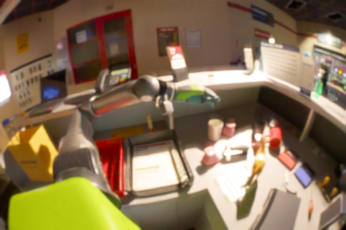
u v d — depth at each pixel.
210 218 0.430
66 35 2.649
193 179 0.434
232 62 3.649
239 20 3.057
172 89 0.375
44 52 2.442
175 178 0.497
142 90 0.340
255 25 3.200
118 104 0.389
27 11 1.163
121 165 0.522
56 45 2.695
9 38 1.102
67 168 0.163
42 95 0.705
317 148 0.417
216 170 0.520
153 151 0.655
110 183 0.482
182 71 0.780
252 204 0.331
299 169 0.363
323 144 0.396
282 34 3.517
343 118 0.209
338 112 0.265
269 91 0.936
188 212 0.601
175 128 0.847
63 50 2.833
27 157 0.334
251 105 1.043
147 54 3.335
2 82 1.252
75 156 0.186
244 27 3.187
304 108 0.587
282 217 0.201
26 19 1.377
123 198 0.422
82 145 0.229
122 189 0.422
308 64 0.397
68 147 0.208
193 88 0.399
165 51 3.339
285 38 3.629
